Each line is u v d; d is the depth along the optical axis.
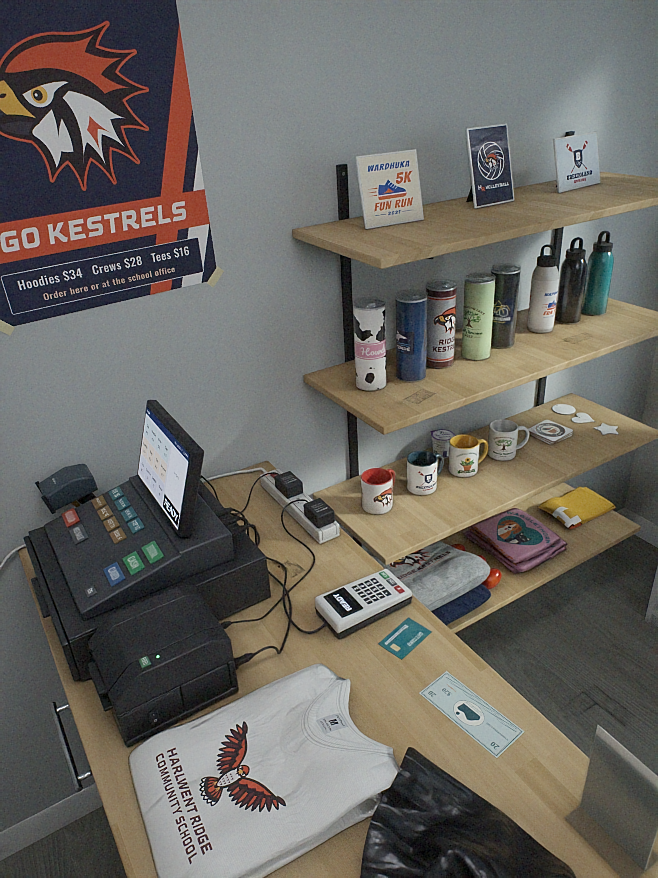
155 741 1.006
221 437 1.665
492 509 1.770
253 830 0.874
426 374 1.666
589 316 1.957
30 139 1.203
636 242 2.220
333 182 1.553
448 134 1.667
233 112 1.372
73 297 1.348
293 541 1.455
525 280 2.014
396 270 1.747
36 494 1.470
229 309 1.540
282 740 0.992
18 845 1.827
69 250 1.310
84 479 1.399
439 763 0.985
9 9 1.115
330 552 1.416
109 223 1.329
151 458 1.304
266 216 1.499
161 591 1.183
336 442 1.871
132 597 1.160
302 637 1.213
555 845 0.876
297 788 0.920
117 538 1.250
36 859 1.812
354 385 1.632
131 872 0.874
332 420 1.832
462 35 1.580
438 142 1.661
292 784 0.928
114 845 1.834
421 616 1.243
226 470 1.712
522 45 1.679
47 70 1.176
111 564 1.200
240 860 0.847
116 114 1.260
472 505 1.789
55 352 1.373
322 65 1.432
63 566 1.224
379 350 1.552
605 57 1.837
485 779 0.960
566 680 2.231
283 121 1.435
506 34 1.642
